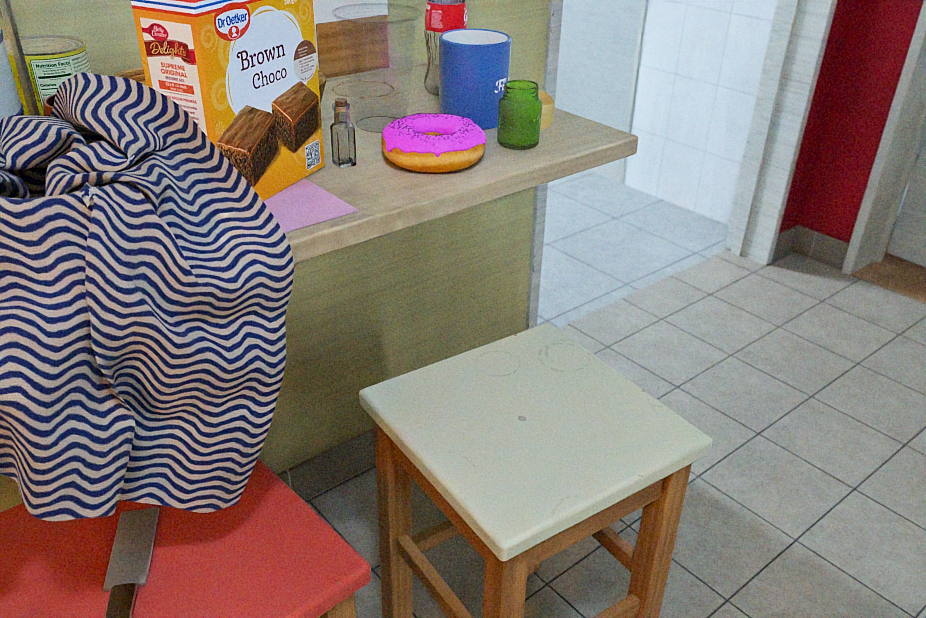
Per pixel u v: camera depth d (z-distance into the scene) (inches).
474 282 59.65
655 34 97.67
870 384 70.82
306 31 28.44
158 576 29.17
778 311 81.11
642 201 104.03
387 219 28.16
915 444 64.08
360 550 53.34
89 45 36.33
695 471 60.68
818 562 53.53
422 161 30.53
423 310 57.33
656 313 80.19
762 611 50.07
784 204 86.34
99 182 22.85
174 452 26.55
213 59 24.56
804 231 90.59
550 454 35.25
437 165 30.60
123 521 31.05
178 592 28.59
